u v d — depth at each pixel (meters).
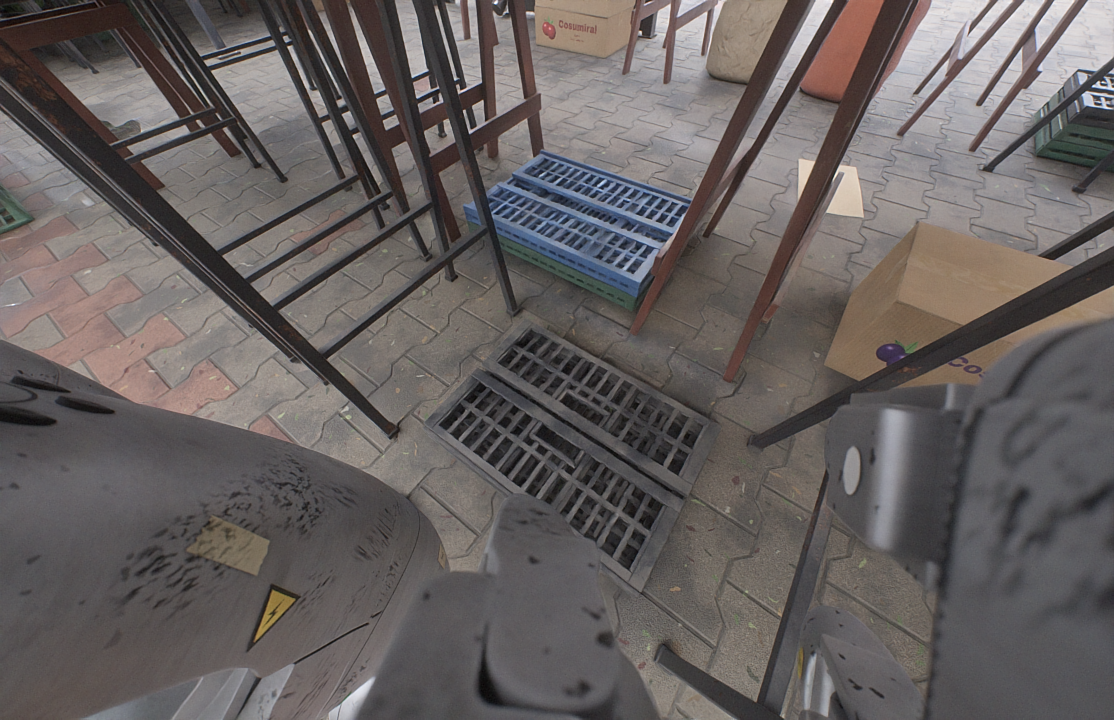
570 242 1.018
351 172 1.401
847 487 0.055
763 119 1.561
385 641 0.174
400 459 0.742
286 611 0.093
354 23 2.576
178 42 1.098
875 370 0.773
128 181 0.344
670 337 0.901
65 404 0.071
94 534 0.056
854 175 1.285
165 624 0.065
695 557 0.628
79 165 0.526
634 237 0.960
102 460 0.062
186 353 0.916
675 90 1.755
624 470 0.650
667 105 1.661
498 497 0.694
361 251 0.725
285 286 1.044
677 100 1.689
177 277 1.079
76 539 0.054
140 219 0.594
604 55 2.022
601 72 1.913
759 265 1.040
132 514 0.061
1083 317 0.624
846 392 0.519
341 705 0.239
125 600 0.059
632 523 0.602
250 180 1.386
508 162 1.409
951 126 1.475
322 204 1.279
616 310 0.958
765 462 0.718
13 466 0.051
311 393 0.838
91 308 1.015
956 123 1.489
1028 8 2.339
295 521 0.095
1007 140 1.401
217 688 0.095
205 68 1.099
